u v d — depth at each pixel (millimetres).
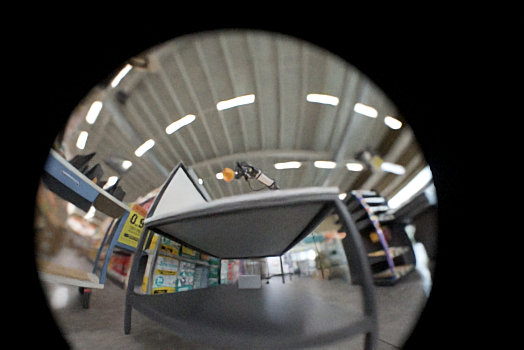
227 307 423
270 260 7094
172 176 732
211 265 1783
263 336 183
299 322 219
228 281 3086
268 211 425
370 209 632
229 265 3349
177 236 715
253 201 360
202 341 189
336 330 126
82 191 234
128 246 609
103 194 383
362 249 184
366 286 144
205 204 403
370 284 137
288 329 196
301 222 511
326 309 247
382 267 583
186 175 957
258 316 311
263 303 470
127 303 290
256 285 1027
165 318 236
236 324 256
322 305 292
